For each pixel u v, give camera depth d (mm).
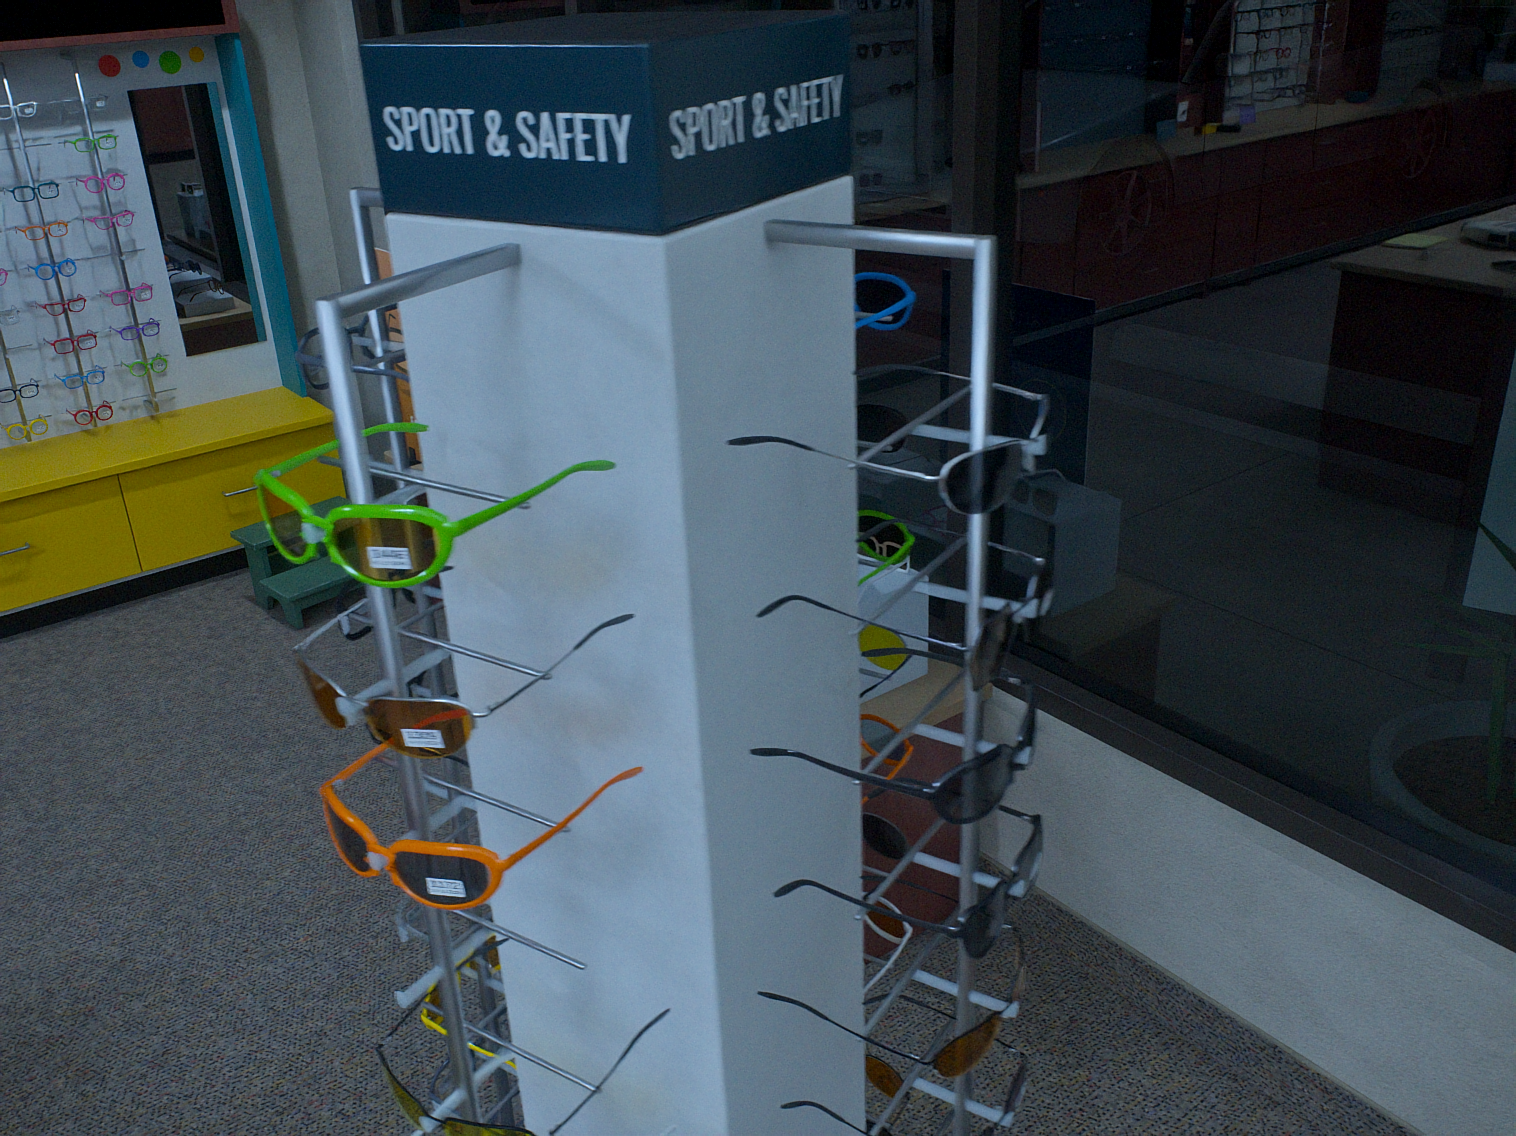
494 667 966
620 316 783
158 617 4072
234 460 4166
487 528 914
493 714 987
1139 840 2335
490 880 793
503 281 822
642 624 868
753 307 837
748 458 866
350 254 4462
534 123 764
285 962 2660
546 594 907
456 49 774
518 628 936
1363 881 2038
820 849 1068
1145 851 2331
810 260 883
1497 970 1858
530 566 905
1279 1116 2214
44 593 3953
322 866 2932
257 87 4263
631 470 823
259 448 4201
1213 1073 2301
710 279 793
